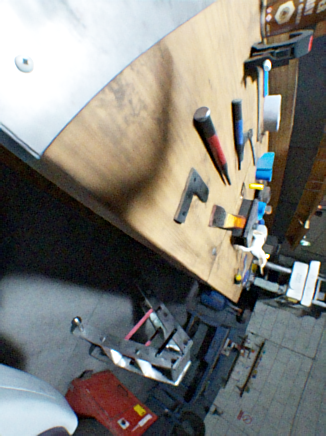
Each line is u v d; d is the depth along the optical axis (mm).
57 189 714
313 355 2264
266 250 1247
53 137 67
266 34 306
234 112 240
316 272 1415
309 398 1995
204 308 3498
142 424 991
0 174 619
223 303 3023
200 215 226
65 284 1007
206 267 310
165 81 115
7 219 682
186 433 2221
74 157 79
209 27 141
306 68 392
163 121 125
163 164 138
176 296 2531
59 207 883
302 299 1374
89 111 78
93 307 1239
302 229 989
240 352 2701
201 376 2871
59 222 901
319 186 733
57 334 1011
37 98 57
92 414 945
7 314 732
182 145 153
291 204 986
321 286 2045
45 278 892
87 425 758
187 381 2919
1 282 696
